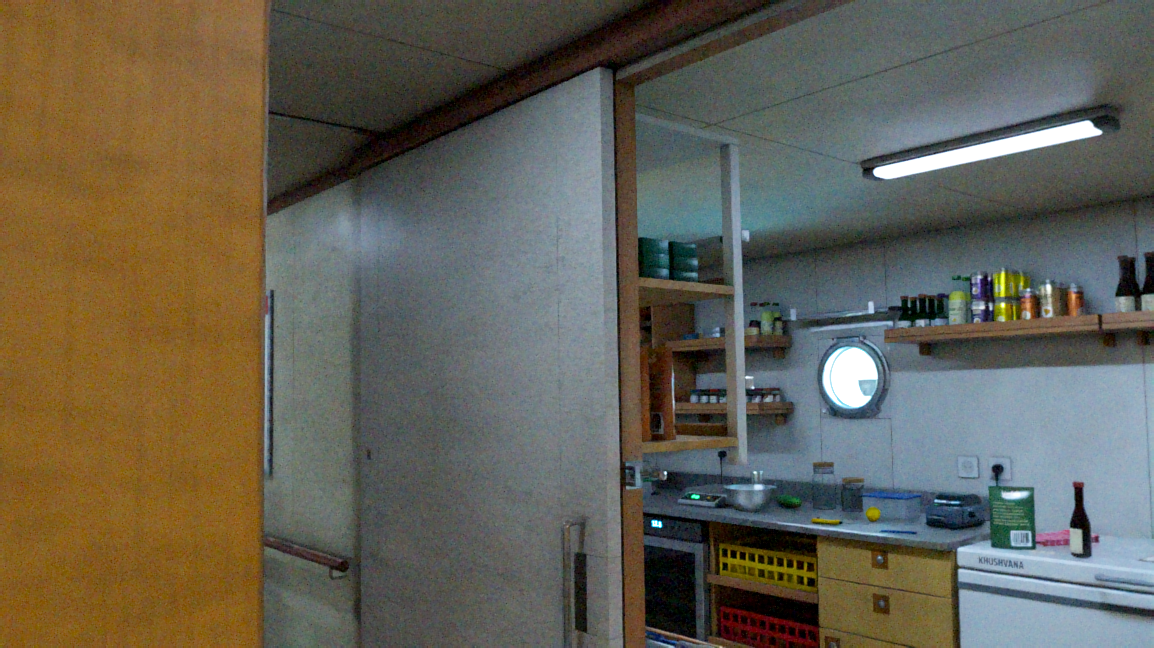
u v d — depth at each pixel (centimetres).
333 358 254.8
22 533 7.8
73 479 8.1
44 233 8.1
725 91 194.9
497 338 183.9
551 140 172.1
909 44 168.9
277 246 291.1
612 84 163.5
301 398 271.6
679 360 464.0
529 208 176.9
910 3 150.7
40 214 8.1
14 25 8.0
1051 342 332.1
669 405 182.5
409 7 150.0
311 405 265.7
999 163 259.8
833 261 408.0
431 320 204.7
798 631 350.0
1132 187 292.6
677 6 144.9
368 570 225.0
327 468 255.6
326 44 165.1
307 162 248.4
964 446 357.0
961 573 291.0
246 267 9.3
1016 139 222.3
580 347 163.2
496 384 183.7
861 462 393.2
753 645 366.2
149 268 8.6
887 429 383.9
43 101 8.1
